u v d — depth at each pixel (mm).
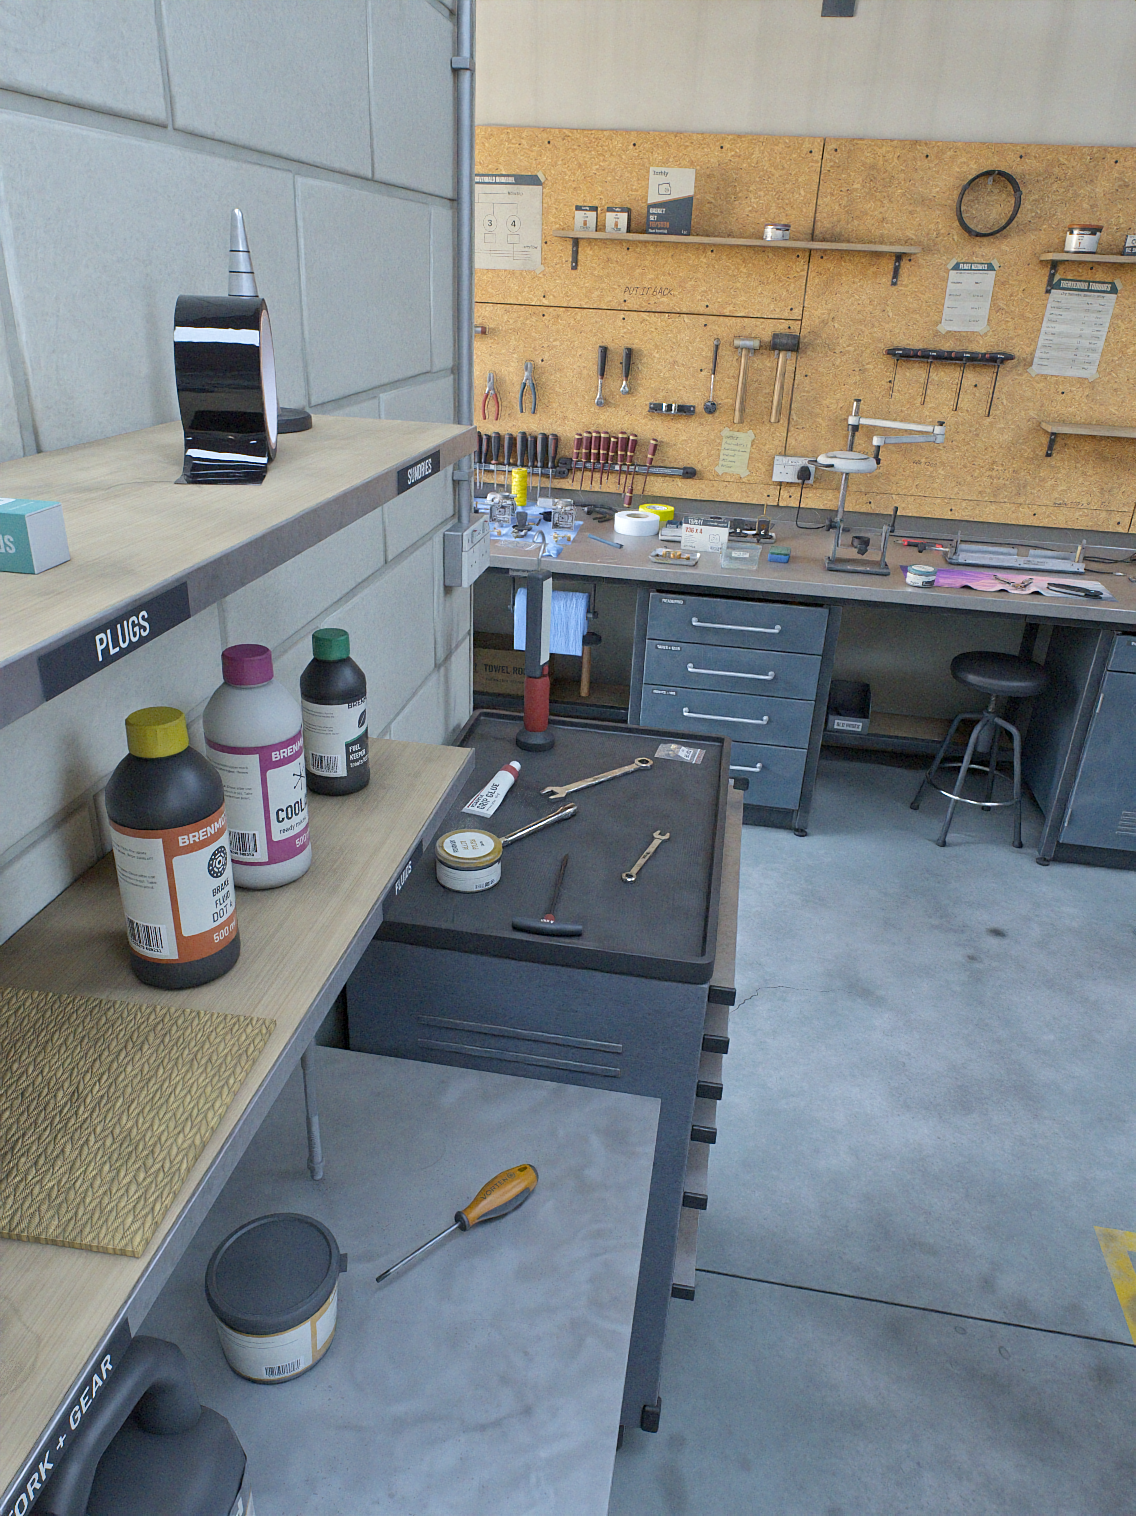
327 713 870
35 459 655
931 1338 1892
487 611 4304
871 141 3379
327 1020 1358
